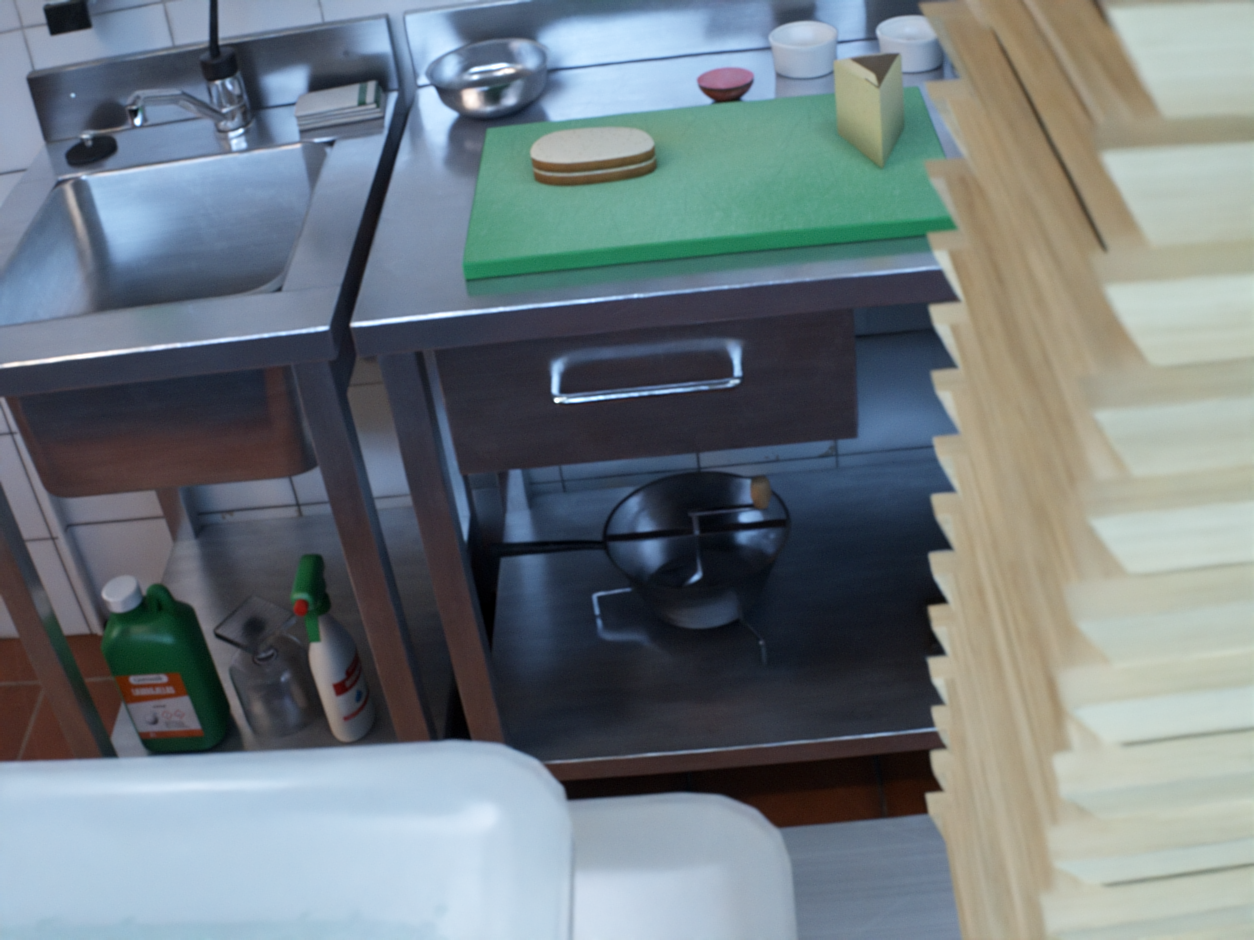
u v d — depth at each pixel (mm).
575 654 2131
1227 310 189
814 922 481
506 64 1989
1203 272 184
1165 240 188
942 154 1677
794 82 1914
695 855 423
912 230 1577
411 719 1918
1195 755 236
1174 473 209
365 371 2319
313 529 2414
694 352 1609
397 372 1640
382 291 1616
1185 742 239
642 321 1570
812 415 1654
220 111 1949
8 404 1743
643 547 2188
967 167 323
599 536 2324
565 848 345
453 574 1797
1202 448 204
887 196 1614
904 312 2260
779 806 2138
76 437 1755
